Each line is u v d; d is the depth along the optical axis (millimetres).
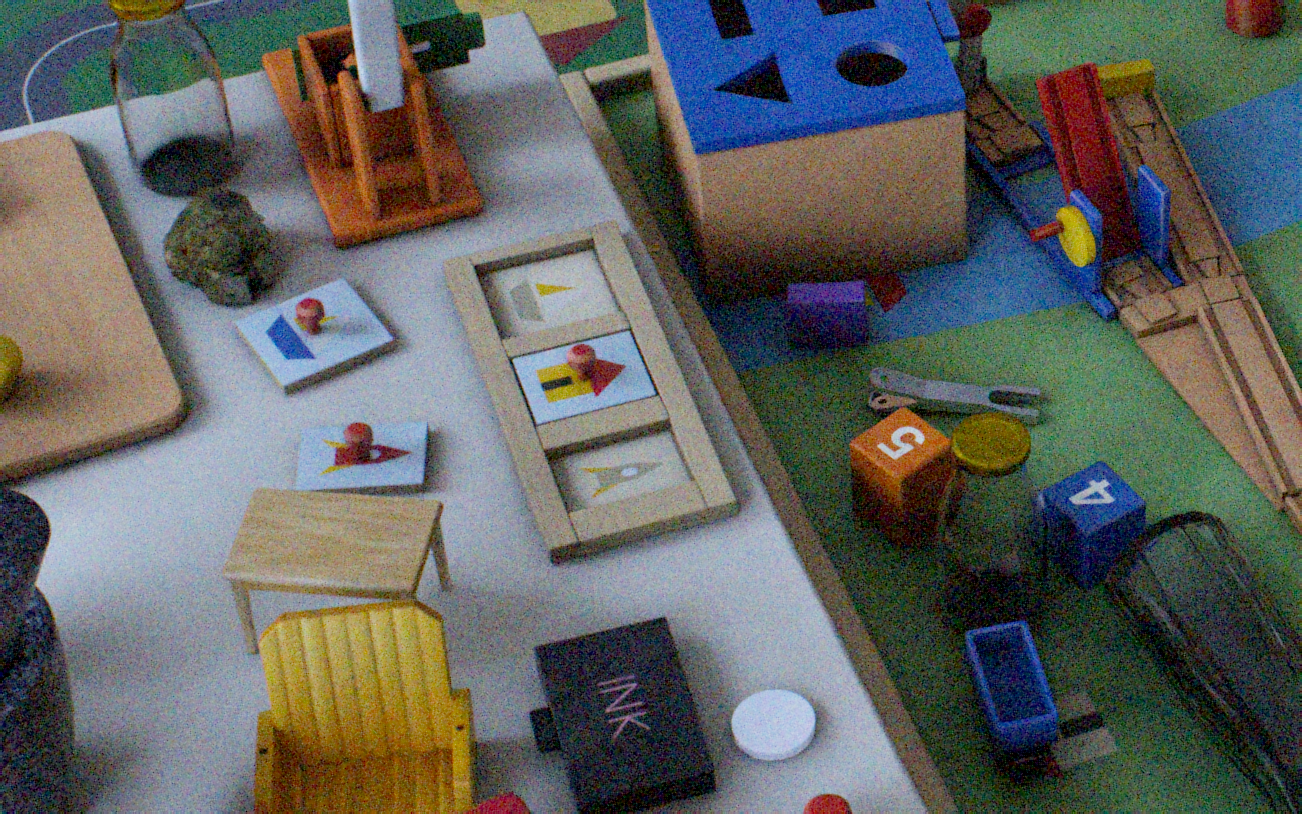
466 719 1639
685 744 1656
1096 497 1892
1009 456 1789
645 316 1894
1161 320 2064
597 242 1938
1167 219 2072
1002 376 2034
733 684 1710
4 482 1788
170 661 1701
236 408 1839
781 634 1737
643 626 1712
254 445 1818
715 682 1710
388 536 1687
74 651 1703
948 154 2045
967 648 1813
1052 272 2107
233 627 1721
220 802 1636
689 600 1751
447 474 1810
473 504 1794
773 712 1688
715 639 1732
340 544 1681
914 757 1788
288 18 2964
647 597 1751
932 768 1783
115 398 1823
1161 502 1961
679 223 2122
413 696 1641
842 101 2009
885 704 1814
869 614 1884
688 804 1651
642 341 1878
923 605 1891
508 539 1777
